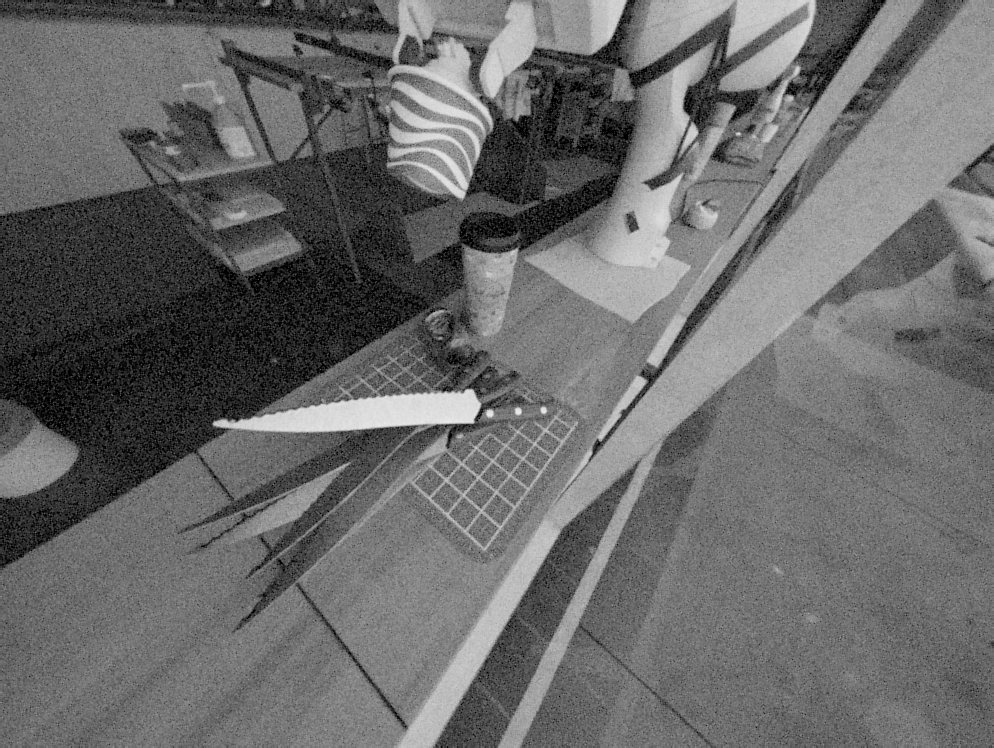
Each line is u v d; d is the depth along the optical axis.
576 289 0.589
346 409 0.272
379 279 2.296
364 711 0.224
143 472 1.298
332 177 3.346
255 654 0.237
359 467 0.260
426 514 0.309
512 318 0.518
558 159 4.545
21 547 1.102
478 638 0.920
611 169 4.486
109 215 2.463
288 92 3.204
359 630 0.252
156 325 1.804
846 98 1.194
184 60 2.589
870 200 0.265
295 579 0.213
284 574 0.216
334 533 0.240
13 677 0.217
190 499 0.299
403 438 0.290
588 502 0.895
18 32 2.019
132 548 0.270
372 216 2.591
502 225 0.392
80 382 1.528
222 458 0.326
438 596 0.271
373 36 3.516
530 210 3.329
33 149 2.274
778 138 1.727
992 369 2.365
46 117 2.248
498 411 0.345
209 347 1.743
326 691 0.228
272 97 3.129
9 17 1.974
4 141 2.174
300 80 1.438
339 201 3.012
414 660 0.244
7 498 1.191
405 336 0.461
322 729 0.217
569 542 1.166
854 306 2.749
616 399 0.431
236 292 2.050
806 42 6.951
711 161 1.275
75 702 0.213
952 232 4.279
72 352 1.631
